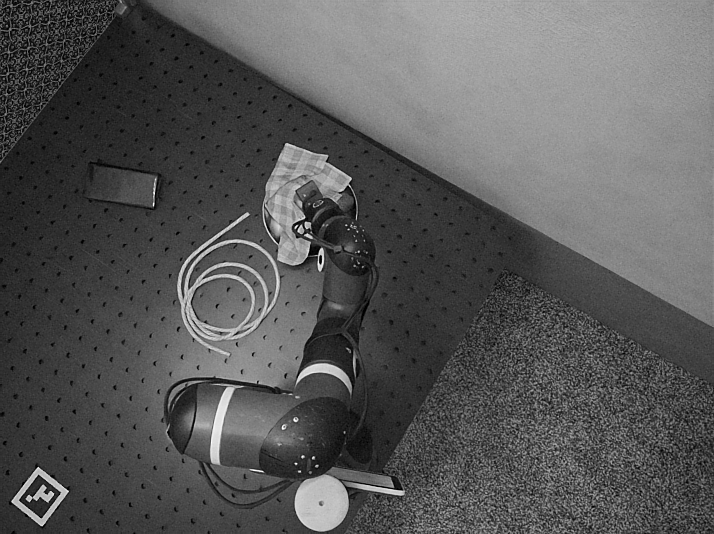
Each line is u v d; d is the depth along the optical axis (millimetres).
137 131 1693
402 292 1605
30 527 1497
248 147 1684
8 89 1558
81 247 1631
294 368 1568
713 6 817
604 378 2272
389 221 1642
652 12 880
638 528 2172
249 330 1576
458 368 2281
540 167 1476
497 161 1571
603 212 1509
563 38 1028
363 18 1306
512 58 1152
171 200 1655
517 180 1608
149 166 1674
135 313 1597
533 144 1396
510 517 2180
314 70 1675
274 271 1617
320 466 798
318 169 1636
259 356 1574
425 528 2174
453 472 2210
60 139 1690
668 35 902
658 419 2244
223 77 1724
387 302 1600
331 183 1645
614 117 1146
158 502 1507
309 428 796
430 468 2213
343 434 834
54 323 1592
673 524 2174
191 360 1573
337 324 1084
